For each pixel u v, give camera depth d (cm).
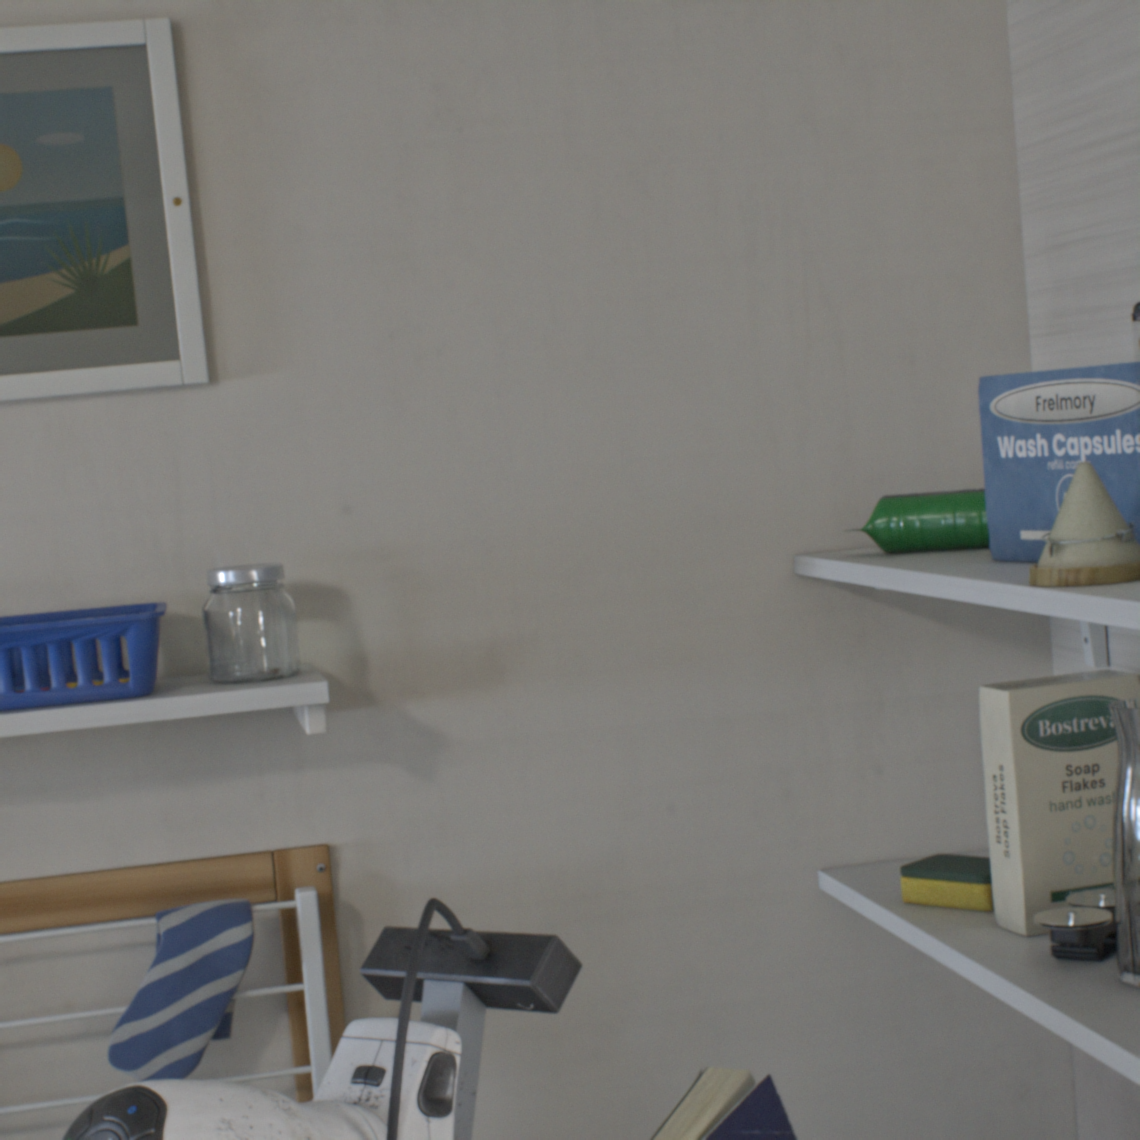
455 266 202.6
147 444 198.0
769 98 207.6
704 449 207.9
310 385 200.6
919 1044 214.8
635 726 207.9
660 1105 210.1
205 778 200.4
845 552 207.2
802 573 207.4
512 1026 206.9
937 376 212.0
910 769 213.3
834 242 209.4
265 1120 98.3
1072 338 204.1
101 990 199.5
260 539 200.4
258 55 198.3
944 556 191.2
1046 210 207.1
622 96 204.9
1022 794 178.1
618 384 206.1
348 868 203.3
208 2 197.3
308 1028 197.0
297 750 201.9
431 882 204.8
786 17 207.5
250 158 198.6
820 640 211.0
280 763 201.6
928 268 211.4
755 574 209.5
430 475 203.1
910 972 214.3
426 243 202.0
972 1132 216.3
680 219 206.5
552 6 203.2
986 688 180.9
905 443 211.7
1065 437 170.2
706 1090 126.7
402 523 202.8
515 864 206.3
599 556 206.5
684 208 206.5
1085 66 196.1
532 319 204.2
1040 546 174.7
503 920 206.3
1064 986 163.2
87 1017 193.6
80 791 198.3
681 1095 210.4
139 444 197.9
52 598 197.1
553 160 203.9
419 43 201.1
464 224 202.6
